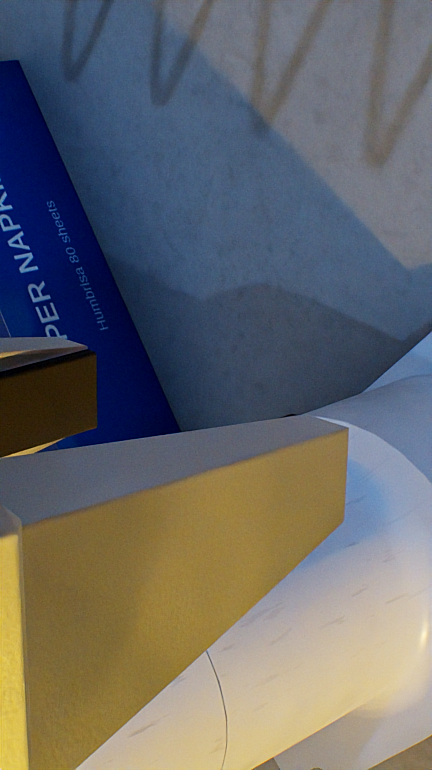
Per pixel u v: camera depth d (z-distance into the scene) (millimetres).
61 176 648
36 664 104
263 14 540
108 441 605
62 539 104
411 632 441
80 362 168
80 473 115
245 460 125
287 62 537
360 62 510
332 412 468
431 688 452
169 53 585
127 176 622
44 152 648
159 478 116
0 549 91
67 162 651
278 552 134
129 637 115
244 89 557
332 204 536
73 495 109
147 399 627
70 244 635
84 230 644
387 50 500
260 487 128
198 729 374
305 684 405
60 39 635
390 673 442
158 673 119
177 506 117
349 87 517
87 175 642
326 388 560
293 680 400
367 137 516
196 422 623
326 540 430
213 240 590
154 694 120
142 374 631
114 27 606
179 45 579
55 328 611
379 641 429
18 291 607
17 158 636
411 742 463
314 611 410
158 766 363
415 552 441
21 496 107
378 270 527
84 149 640
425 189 501
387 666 437
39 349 165
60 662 107
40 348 166
